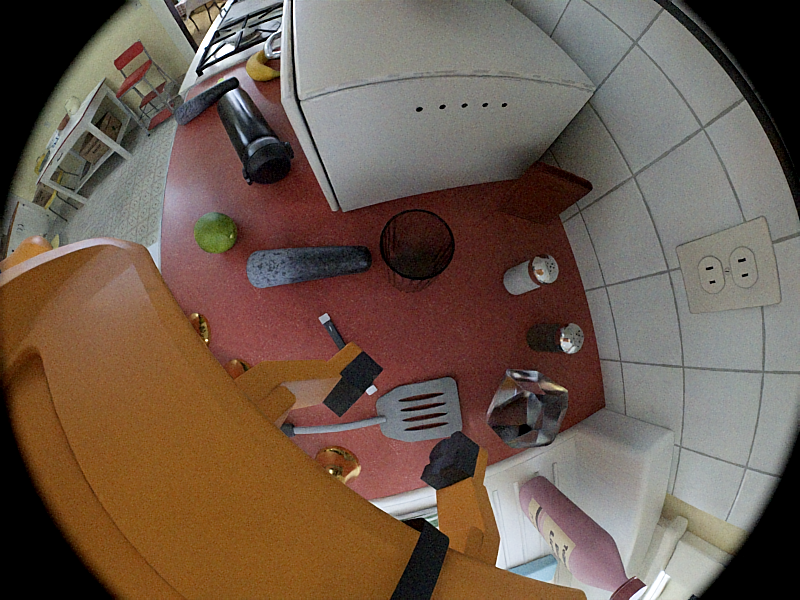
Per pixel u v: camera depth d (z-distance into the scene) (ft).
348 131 0.586
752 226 0.214
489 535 0.180
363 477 0.966
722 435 0.339
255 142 0.861
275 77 1.135
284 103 0.421
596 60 0.481
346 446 0.977
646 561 0.481
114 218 3.858
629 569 0.499
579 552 0.474
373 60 0.430
